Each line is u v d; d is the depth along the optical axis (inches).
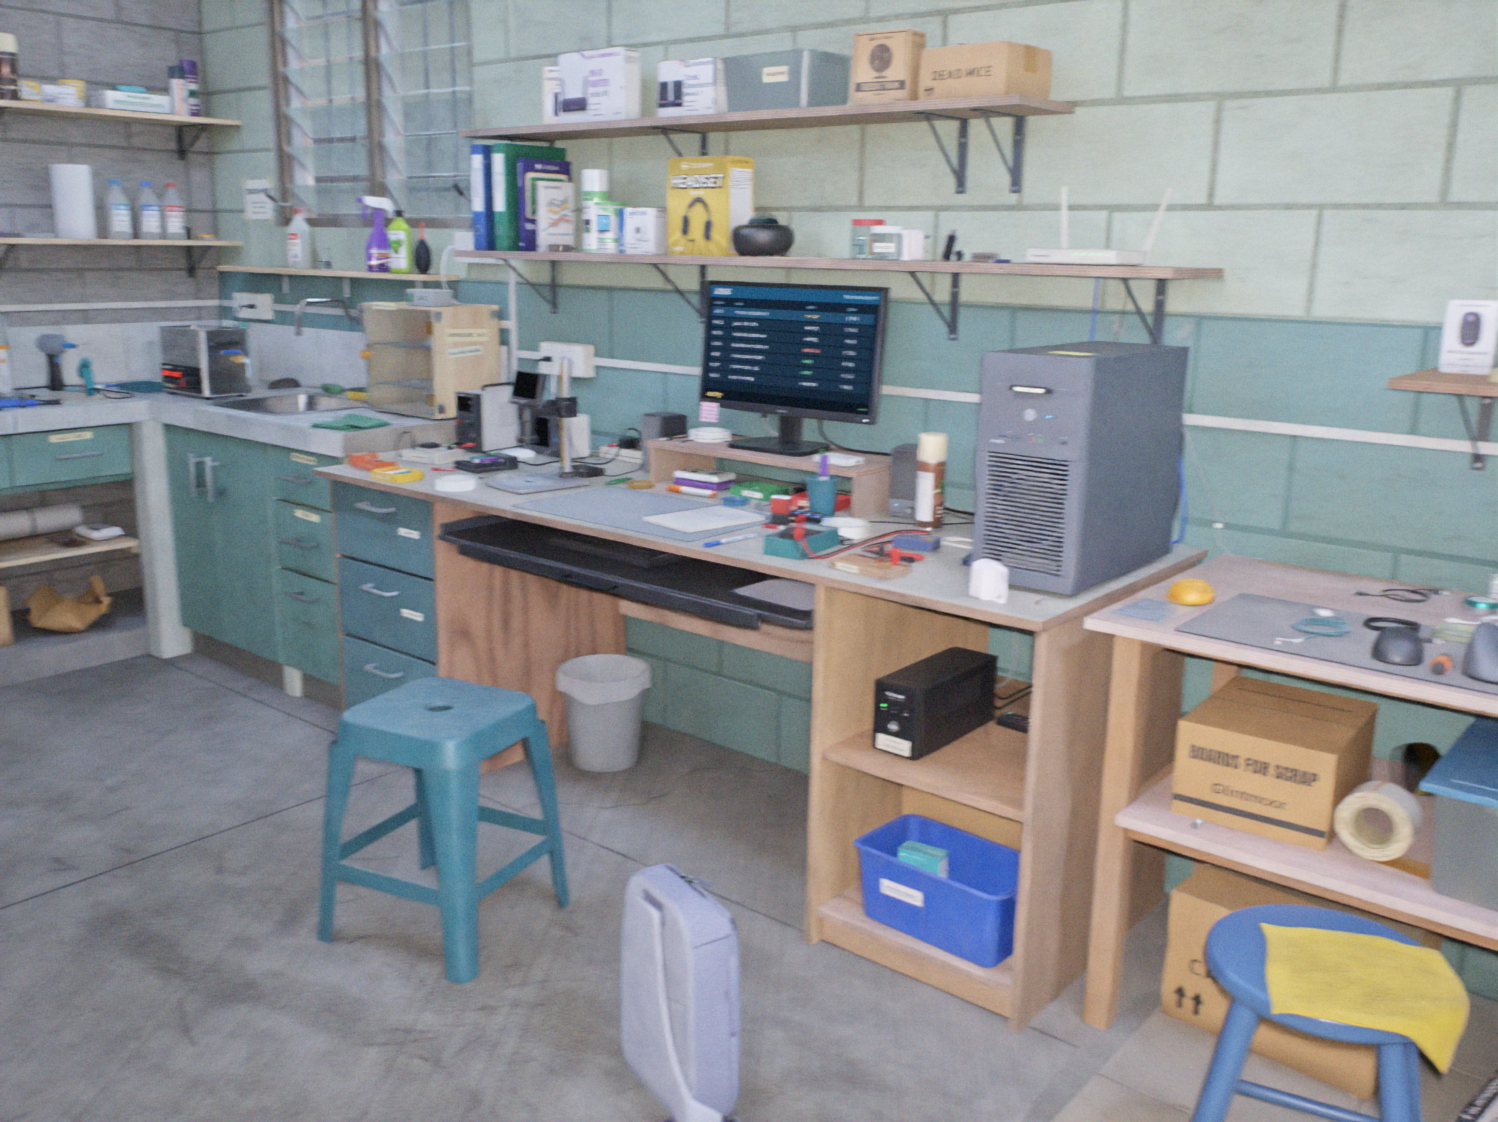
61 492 175.37
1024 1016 89.91
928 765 94.34
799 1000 92.91
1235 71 94.95
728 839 117.77
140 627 166.08
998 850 97.47
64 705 148.42
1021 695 108.66
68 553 157.46
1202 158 97.49
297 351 177.17
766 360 120.76
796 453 116.27
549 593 134.36
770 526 106.34
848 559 93.02
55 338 165.32
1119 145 101.28
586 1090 82.70
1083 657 88.06
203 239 180.53
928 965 94.93
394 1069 84.48
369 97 160.35
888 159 114.54
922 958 94.18
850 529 102.95
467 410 140.13
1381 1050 61.70
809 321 117.60
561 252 132.42
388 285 162.92
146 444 159.08
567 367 122.57
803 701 131.02
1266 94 93.94
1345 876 76.87
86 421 154.49
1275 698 88.24
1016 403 85.85
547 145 141.02
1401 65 88.15
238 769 131.45
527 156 134.59
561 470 129.67
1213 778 83.22
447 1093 82.20
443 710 106.86
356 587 131.92
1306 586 90.88
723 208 118.65
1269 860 78.83
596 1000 92.51
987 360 86.69
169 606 164.58
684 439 125.55
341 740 96.42
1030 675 114.06
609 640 142.32
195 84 176.70
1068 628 85.50
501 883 97.57
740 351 122.50
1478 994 94.83
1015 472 92.86
